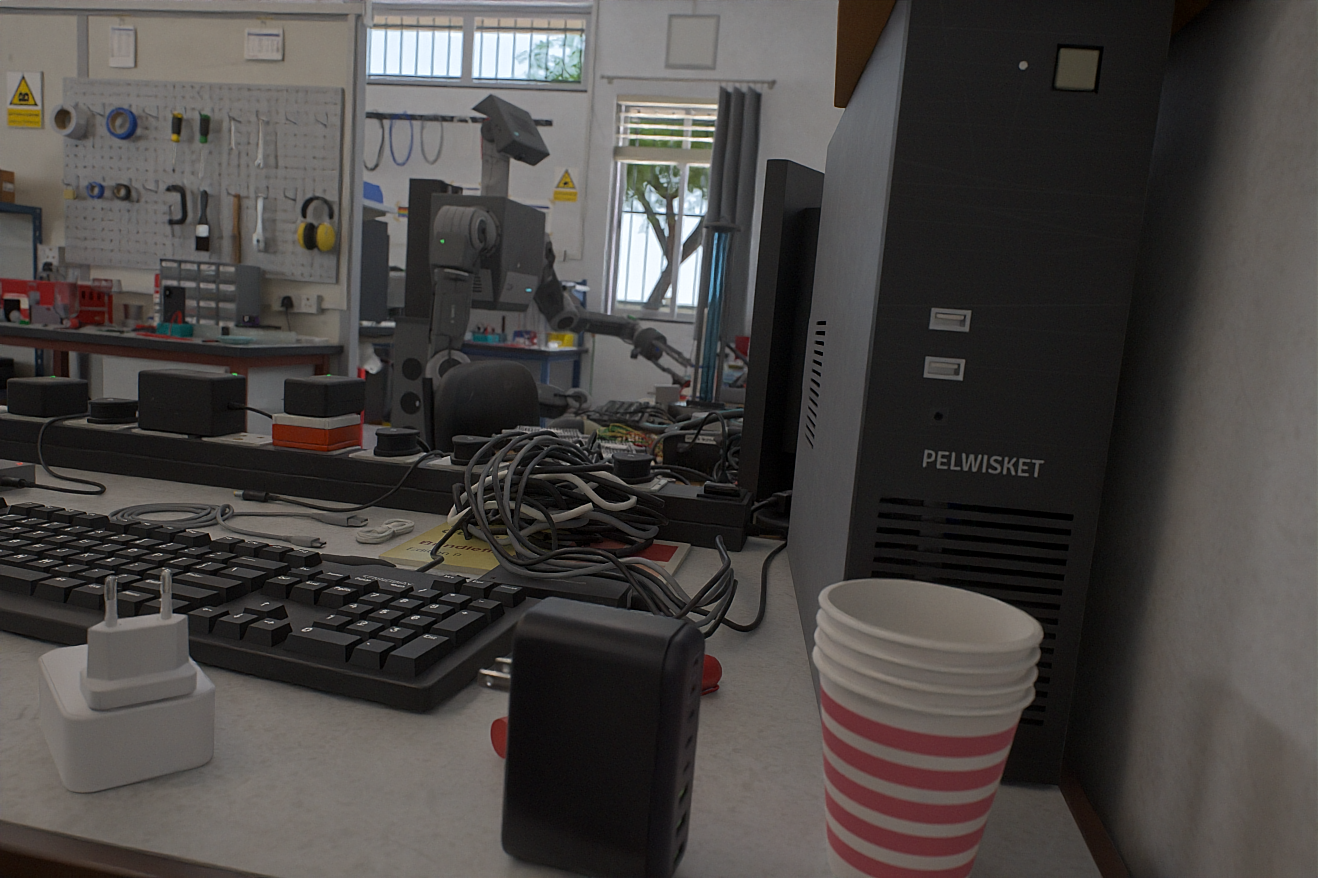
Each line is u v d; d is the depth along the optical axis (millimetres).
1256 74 344
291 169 3303
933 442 384
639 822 297
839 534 436
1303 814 260
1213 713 323
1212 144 379
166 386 877
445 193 2206
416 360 2339
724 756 410
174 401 877
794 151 5213
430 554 670
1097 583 471
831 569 455
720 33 5212
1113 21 357
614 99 5372
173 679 352
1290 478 287
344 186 3273
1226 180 361
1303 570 274
